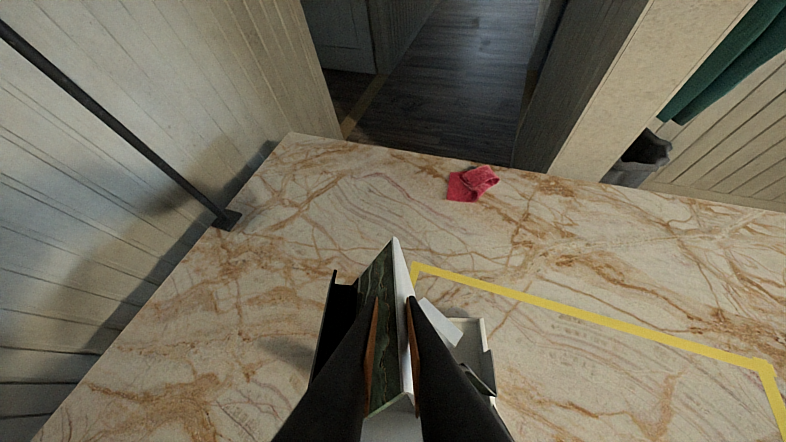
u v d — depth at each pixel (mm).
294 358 498
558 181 671
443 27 2918
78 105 674
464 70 2376
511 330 489
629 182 1095
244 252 643
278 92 1273
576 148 661
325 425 52
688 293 495
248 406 462
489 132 1878
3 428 692
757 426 387
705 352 442
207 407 467
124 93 755
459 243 600
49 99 628
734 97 1031
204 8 887
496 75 2279
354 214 676
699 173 1312
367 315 108
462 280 551
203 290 597
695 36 430
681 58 458
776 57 907
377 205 685
